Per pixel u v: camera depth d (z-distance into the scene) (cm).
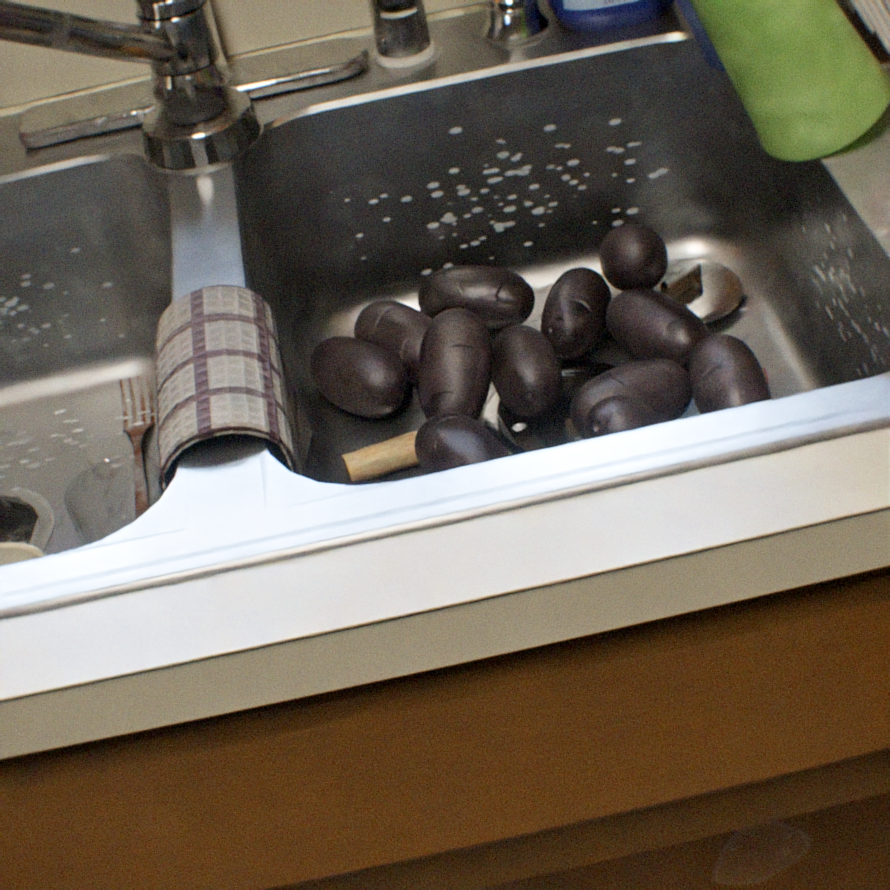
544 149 122.7
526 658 84.1
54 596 82.1
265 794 86.2
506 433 115.6
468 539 81.3
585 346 118.3
